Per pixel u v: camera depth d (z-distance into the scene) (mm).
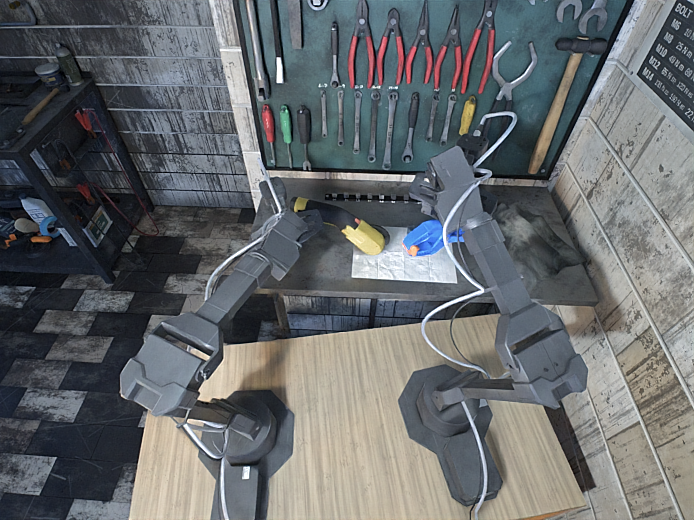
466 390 727
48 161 1683
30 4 1724
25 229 2223
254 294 2169
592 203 960
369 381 946
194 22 1765
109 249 2208
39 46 1867
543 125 990
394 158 1088
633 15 806
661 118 739
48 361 1889
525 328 524
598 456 891
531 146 1038
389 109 968
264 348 1001
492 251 548
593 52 822
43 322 2035
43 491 1519
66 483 1540
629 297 814
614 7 781
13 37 1836
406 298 907
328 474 810
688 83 673
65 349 1933
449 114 971
